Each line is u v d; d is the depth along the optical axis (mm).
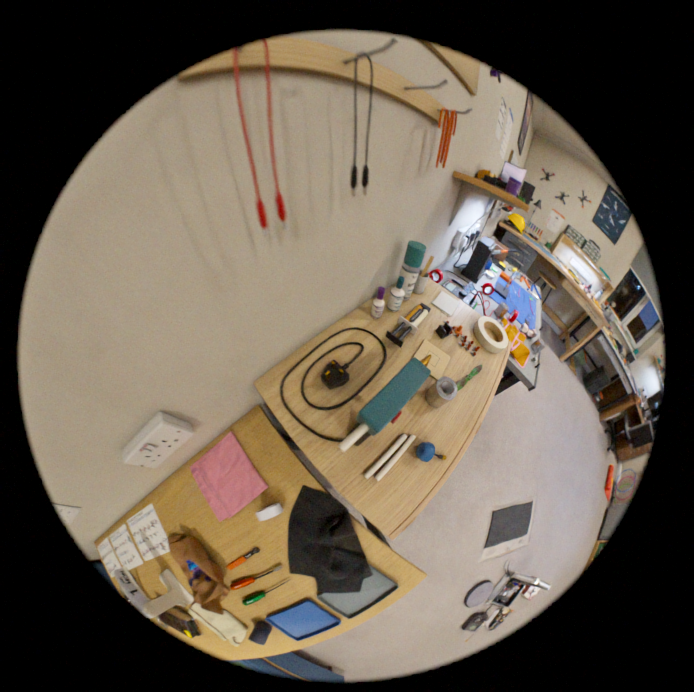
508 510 693
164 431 199
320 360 380
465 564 545
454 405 328
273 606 148
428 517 789
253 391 374
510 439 989
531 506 649
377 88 67
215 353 240
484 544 600
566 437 876
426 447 259
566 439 866
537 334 531
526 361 457
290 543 255
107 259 62
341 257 298
